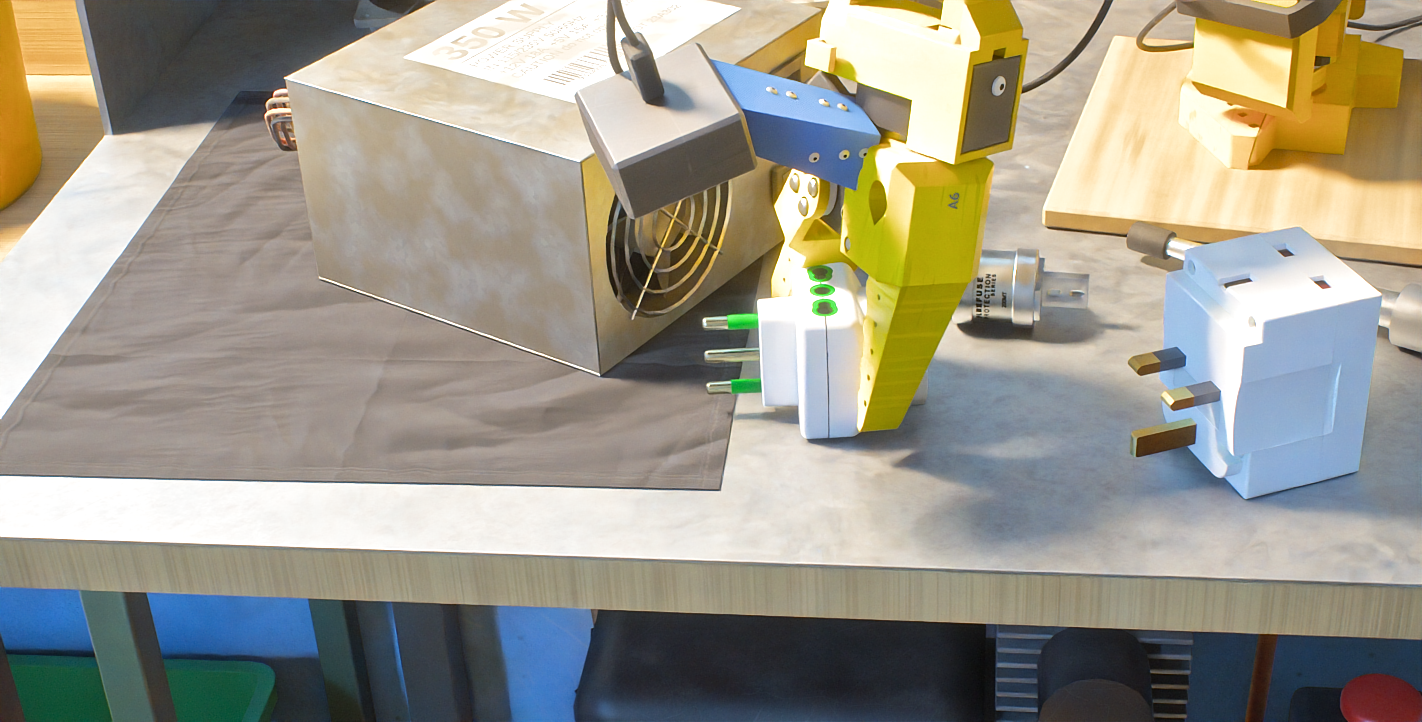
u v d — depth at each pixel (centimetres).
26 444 74.2
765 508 68.8
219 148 93.9
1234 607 65.0
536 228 74.1
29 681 147.2
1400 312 73.6
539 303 75.8
